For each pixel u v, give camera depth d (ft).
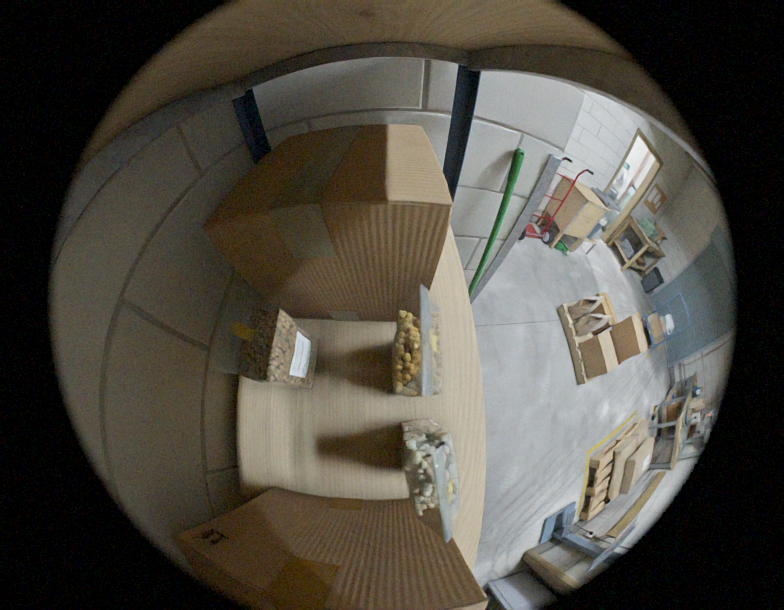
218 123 0.538
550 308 5.017
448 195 0.460
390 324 1.156
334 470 0.758
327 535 0.337
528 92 0.600
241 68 0.253
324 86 0.702
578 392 3.712
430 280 0.752
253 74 0.405
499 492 2.721
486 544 1.830
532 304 5.085
